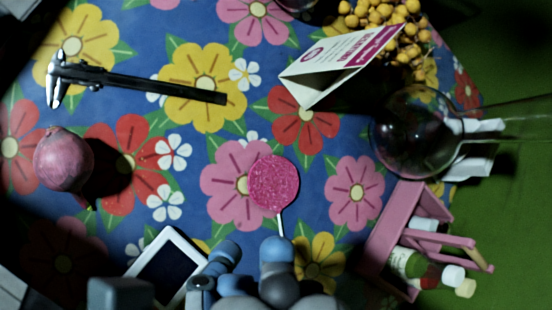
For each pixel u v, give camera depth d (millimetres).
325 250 497
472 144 542
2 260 298
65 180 289
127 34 381
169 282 374
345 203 515
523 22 835
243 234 441
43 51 332
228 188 435
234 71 442
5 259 300
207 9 427
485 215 638
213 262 249
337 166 510
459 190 746
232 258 263
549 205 504
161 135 399
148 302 122
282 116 472
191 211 412
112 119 373
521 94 721
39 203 328
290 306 154
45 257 327
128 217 377
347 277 515
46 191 333
